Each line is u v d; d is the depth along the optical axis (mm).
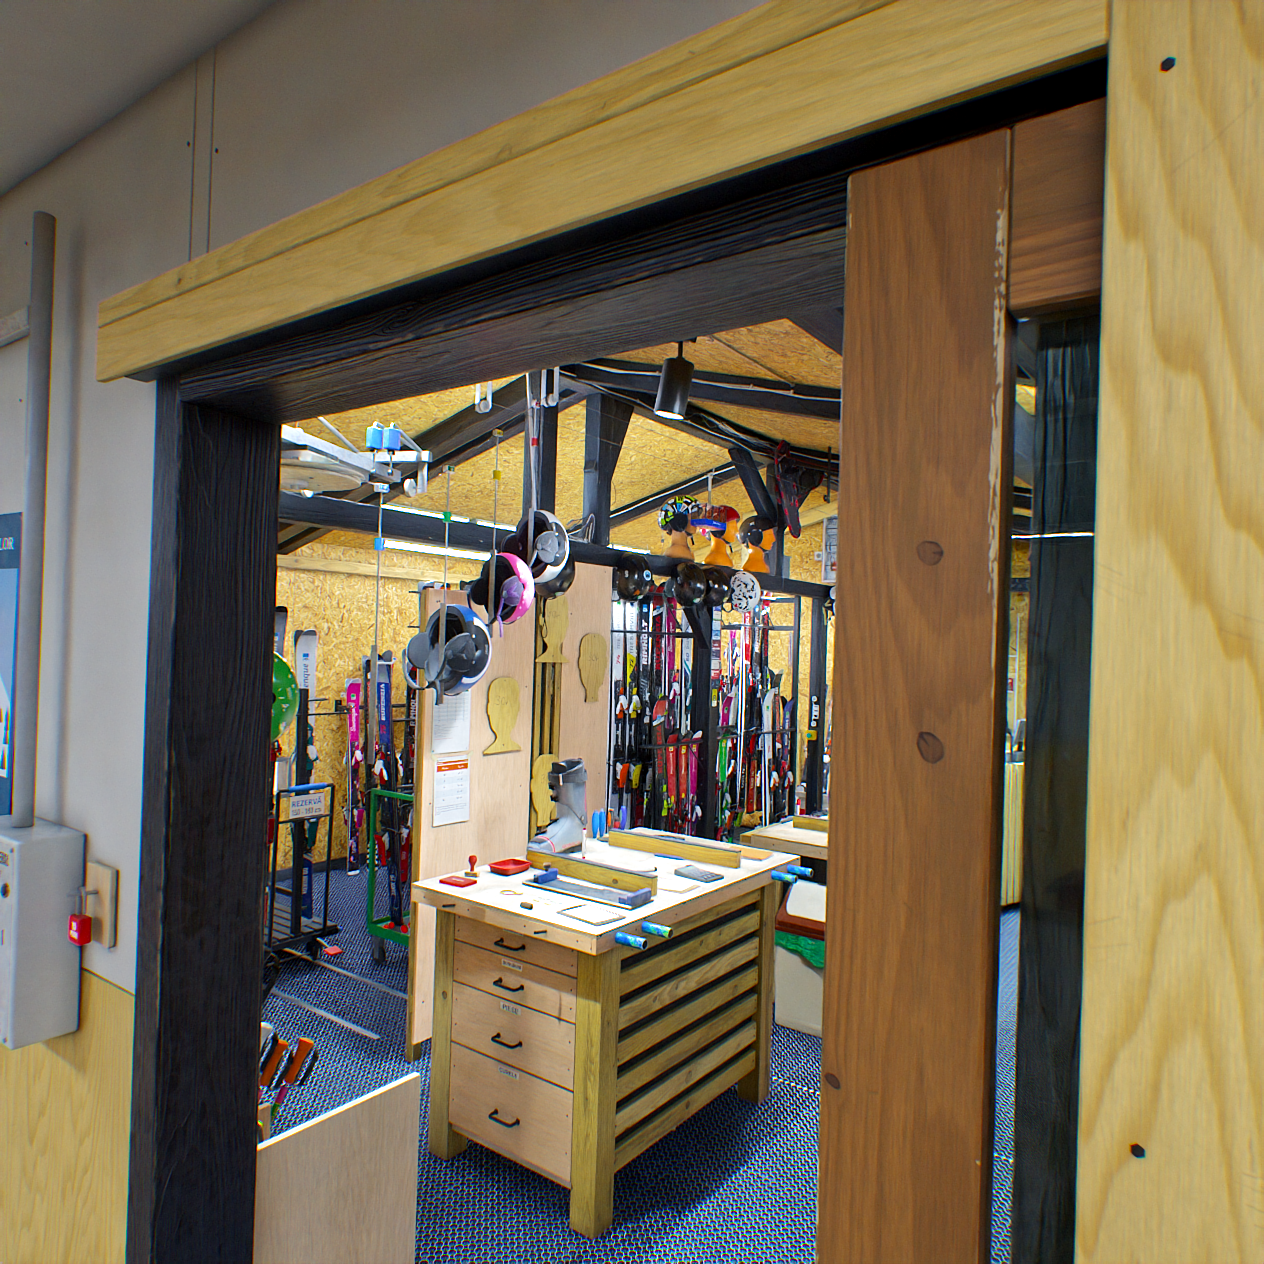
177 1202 1311
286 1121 3260
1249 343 471
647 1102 2904
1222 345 478
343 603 6809
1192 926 480
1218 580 477
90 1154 1414
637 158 715
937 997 587
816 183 701
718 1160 3108
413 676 6408
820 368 3284
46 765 1548
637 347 993
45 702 1557
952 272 592
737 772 6815
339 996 4407
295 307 994
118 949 1375
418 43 1004
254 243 1047
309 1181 1663
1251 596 468
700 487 6630
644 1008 2879
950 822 584
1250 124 473
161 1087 1289
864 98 602
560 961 2765
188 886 1314
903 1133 598
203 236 1275
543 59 890
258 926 1405
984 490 577
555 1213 2791
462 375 1118
